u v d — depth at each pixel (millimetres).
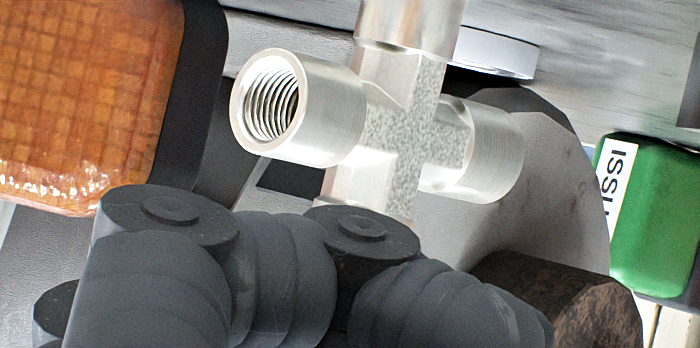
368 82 330
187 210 195
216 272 188
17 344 594
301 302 196
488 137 342
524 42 449
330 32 573
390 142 326
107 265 182
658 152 794
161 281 179
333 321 200
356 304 198
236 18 591
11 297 594
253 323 196
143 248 185
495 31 442
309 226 200
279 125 325
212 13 491
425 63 328
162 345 168
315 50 574
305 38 576
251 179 554
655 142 797
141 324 171
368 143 322
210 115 499
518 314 195
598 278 566
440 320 195
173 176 485
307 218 202
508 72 454
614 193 800
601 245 636
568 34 403
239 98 320
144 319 172
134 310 173
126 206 194
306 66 312
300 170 547
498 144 344
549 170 599
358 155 325
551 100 700
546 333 199
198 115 491
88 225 581
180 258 184
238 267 193
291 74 323
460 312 195
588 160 617
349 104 317
